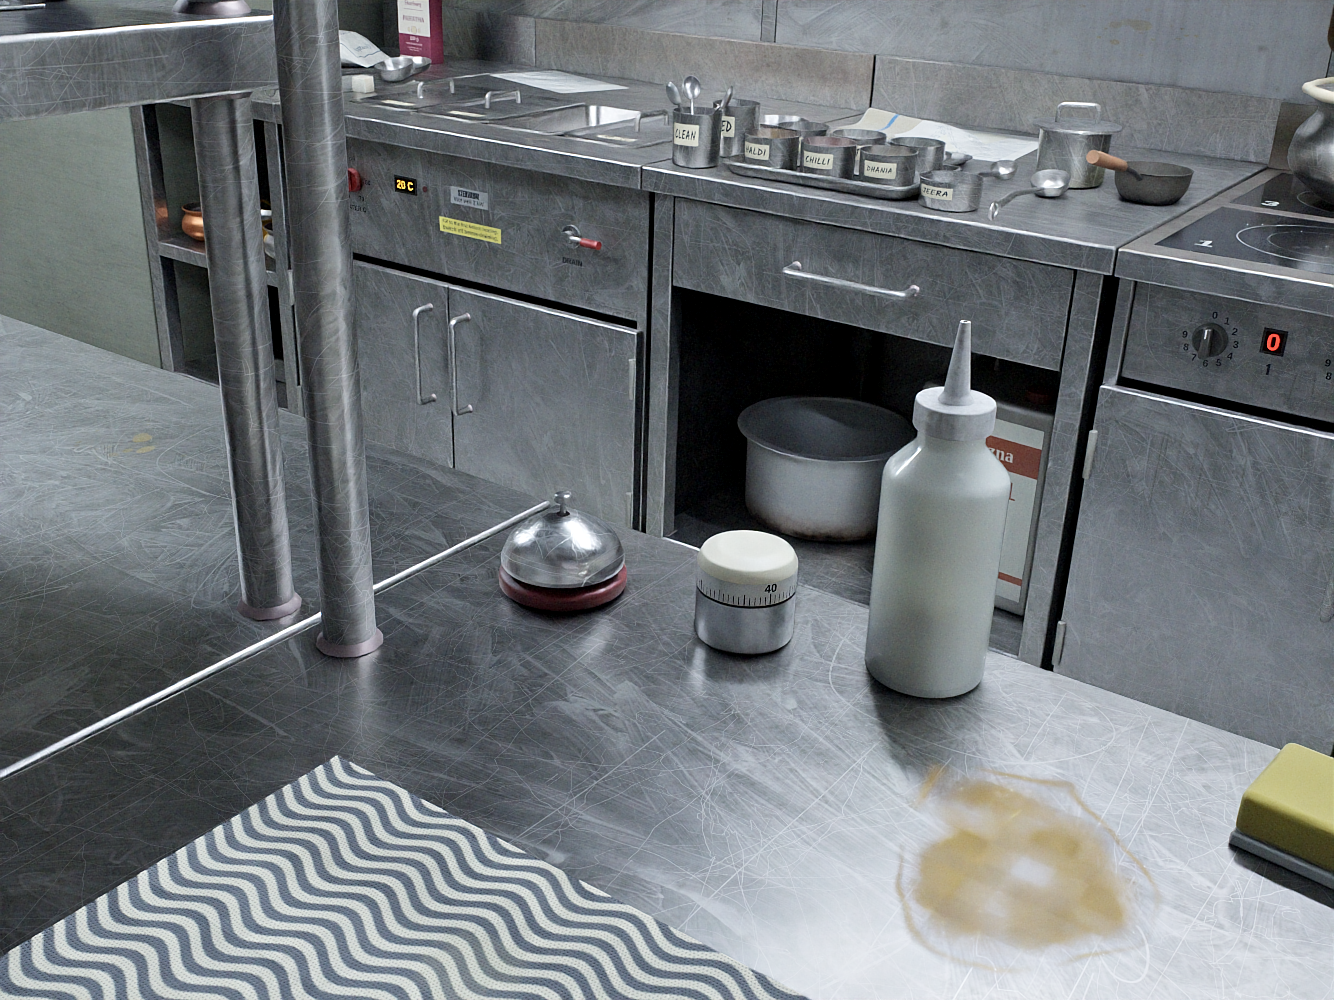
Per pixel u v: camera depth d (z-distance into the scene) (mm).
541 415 2572
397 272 2681
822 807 726
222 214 783
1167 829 718
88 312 3394
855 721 801
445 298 2620
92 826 693
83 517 1011
